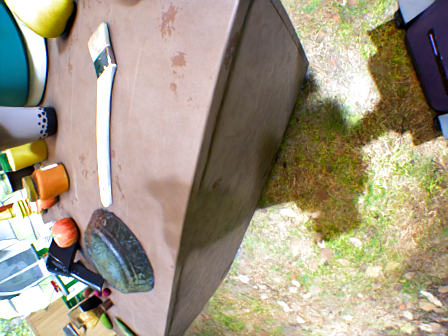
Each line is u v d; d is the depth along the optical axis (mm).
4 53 277
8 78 296
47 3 229
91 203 385
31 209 546
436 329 877
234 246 946
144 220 311
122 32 225
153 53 215
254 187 733
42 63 330
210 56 188
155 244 317
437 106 557
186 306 602
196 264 483
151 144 256
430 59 503
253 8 212
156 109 236
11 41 279
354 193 928
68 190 433
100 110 269
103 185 320
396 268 902
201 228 400
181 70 206
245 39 234
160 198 278
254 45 262
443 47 451
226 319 1680
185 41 193
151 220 302
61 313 813
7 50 278
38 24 239
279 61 390
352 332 1142
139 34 215
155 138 250
